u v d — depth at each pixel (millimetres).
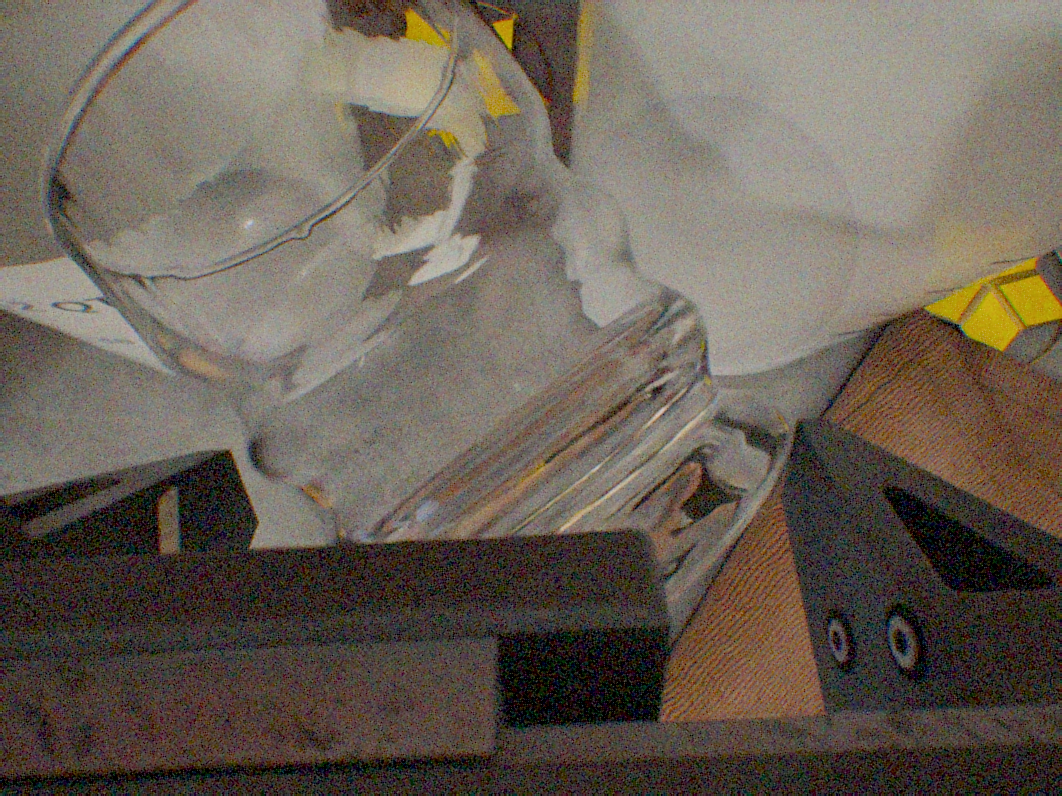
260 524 319
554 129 364
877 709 84
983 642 71
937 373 329
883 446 320
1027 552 80
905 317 334
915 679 74
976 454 339
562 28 374
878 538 83
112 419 323
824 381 349
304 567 51
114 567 52
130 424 324
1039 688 67
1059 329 362
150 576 51
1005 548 81
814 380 349
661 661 50
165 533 86
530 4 375
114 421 323
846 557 90
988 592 76
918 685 74
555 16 375
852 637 89
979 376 348
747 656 299
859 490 90
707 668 295
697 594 327
